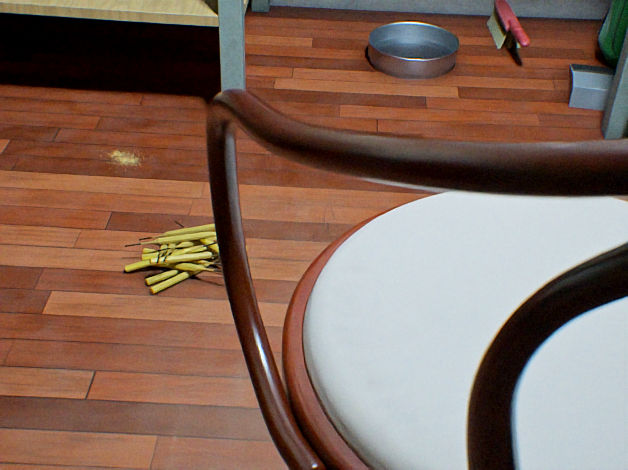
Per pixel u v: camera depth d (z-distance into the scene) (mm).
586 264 349
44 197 1613
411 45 2151
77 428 1188
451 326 665
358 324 671
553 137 1848
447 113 1918
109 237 1525
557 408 605
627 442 586
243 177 1690
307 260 1492
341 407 622
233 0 1707
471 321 669
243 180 1682
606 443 585
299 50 2144
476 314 675
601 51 2107
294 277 1455
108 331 1338
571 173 330
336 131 424
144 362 1289
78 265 1461
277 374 676
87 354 1298
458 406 606
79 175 1675
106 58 2070
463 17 2332
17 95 1911
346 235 807
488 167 347
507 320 376
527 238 757
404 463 582
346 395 624
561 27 2295
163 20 1739
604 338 658
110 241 1516
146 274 1449
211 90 1966
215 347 1318
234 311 698
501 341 377
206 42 2160
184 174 1691
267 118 482
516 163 340
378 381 626
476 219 781
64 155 1729
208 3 1774
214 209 681
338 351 654
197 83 1989
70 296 1399
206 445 1171
